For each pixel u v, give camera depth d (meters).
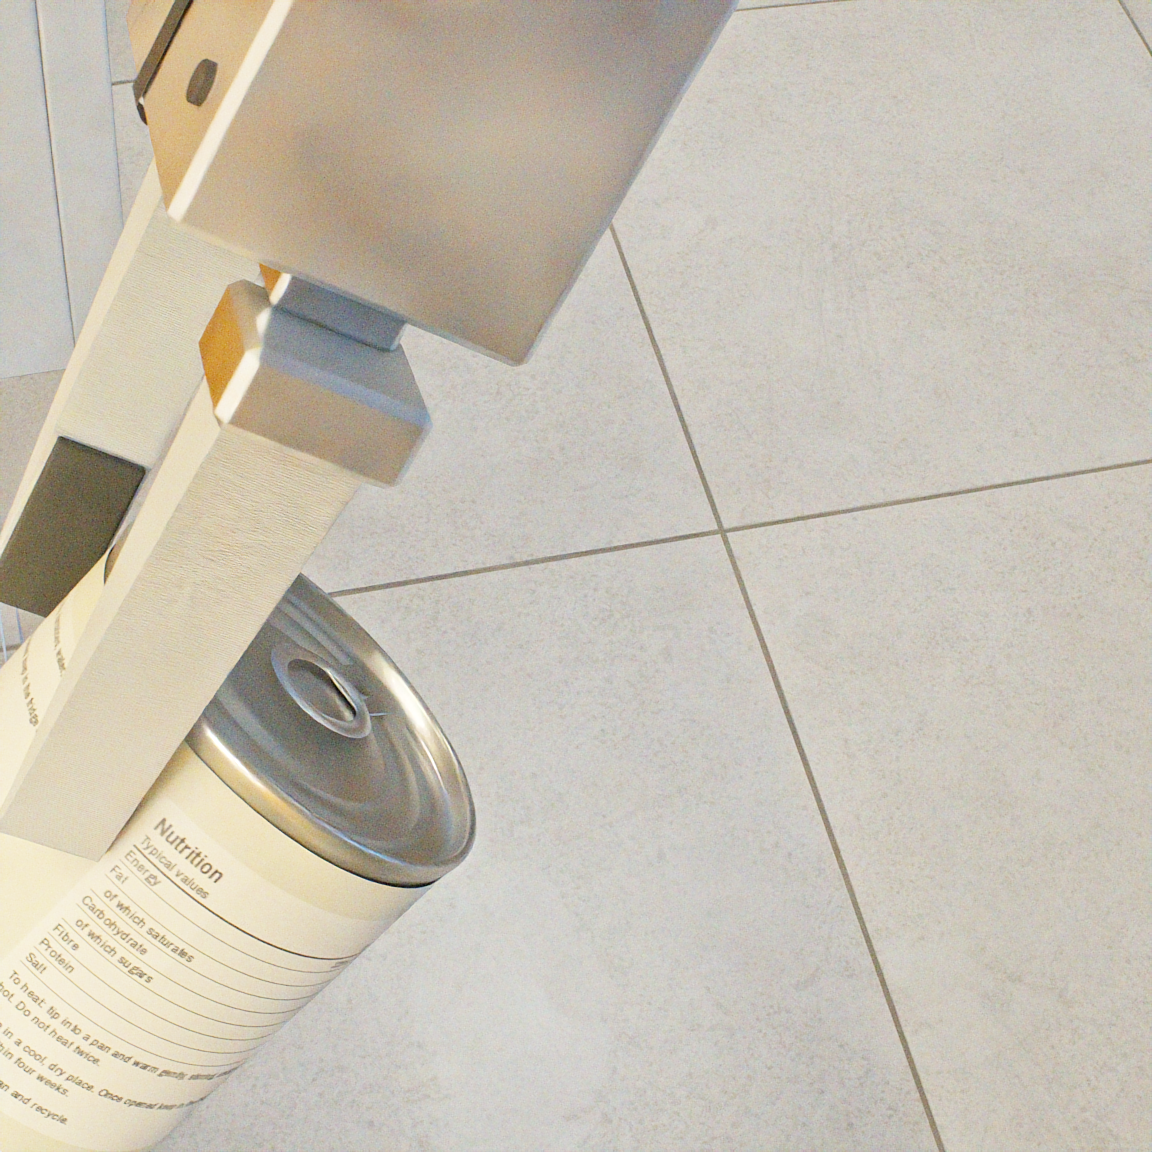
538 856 1.675
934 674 1.799
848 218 2.085
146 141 2.069
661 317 1.994
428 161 0.290
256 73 0.278
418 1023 1.589
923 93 2.196
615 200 0.299
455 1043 1.582
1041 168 2.149
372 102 0.284
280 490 0.300
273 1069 1.558
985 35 2.257
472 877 1.660
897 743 1.758
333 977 0.373
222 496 0.300
